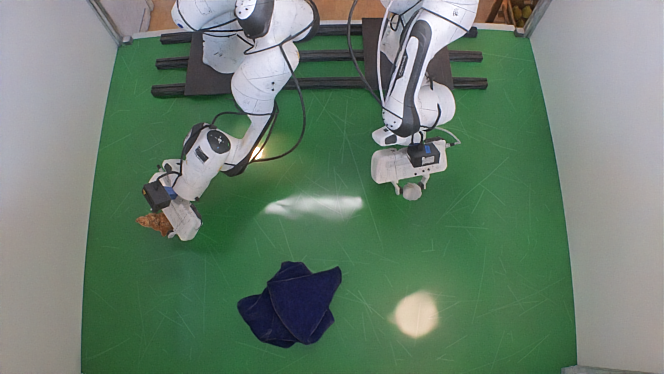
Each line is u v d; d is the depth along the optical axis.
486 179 1.398
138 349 1.245
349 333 1.263
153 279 1.309
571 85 1.280
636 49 0.921
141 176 1.408
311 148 1.432
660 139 0.860
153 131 1.456
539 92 1.493
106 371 1.221
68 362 1.155
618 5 0.969
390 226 1.356
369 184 1.395
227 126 1.457
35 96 1.058
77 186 1.297
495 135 1.443
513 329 1.257
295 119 1.463
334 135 1.445
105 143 1.445
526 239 1.339
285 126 1.455
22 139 1.006
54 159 1.165
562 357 1.225
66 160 1.232
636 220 0.964
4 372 0.858
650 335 0.871
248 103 1.032
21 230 0.996
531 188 1.388
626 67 0.975
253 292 1.299
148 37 1.572
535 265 1.314
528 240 1.338
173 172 1.054
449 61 1.486
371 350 1.248
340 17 2.583
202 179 1.094
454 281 1.304
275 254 1.333
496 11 2.330
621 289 1.017
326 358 1.242
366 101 1.481
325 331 1.265
